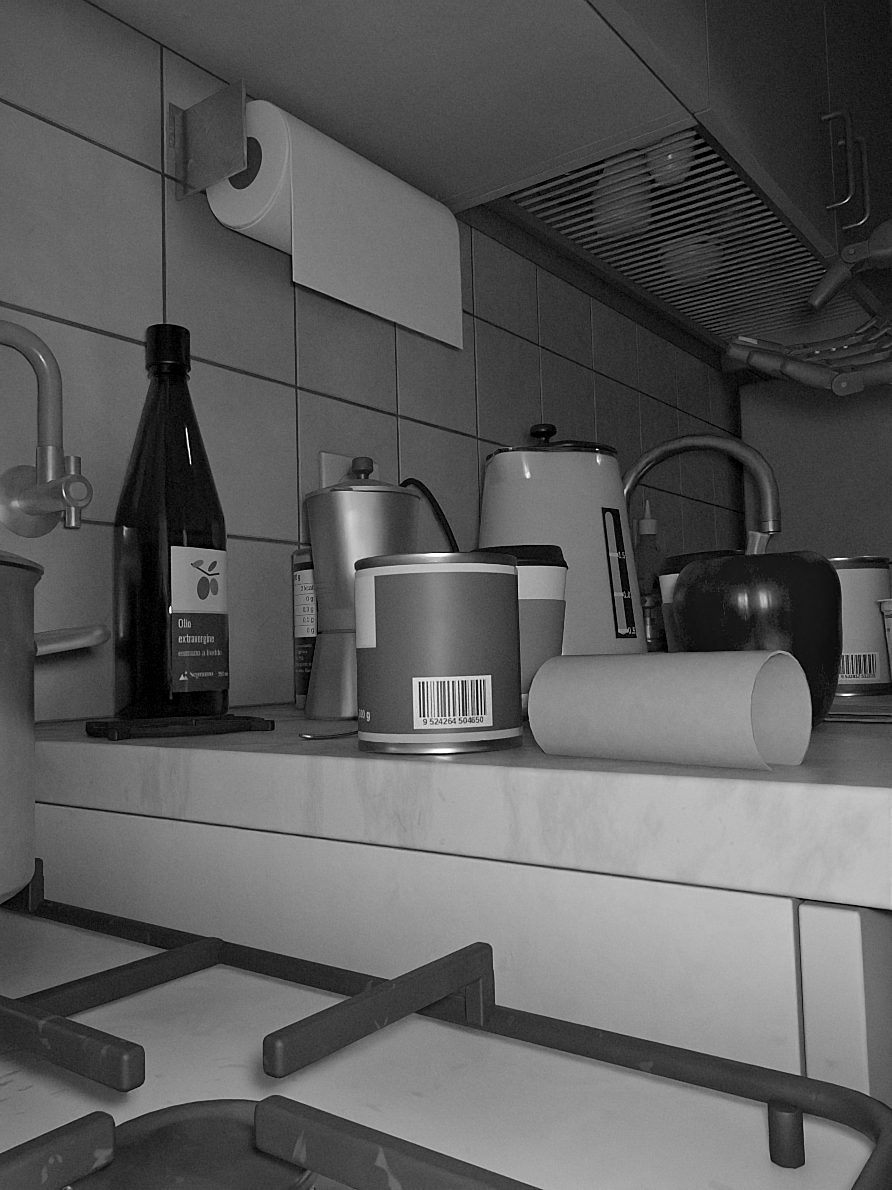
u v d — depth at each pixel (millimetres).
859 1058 280
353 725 590
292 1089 296
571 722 372
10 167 698
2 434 682
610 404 1446
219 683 709
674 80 885
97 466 741
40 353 671
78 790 517
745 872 300
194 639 691
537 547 583
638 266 1549
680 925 312
